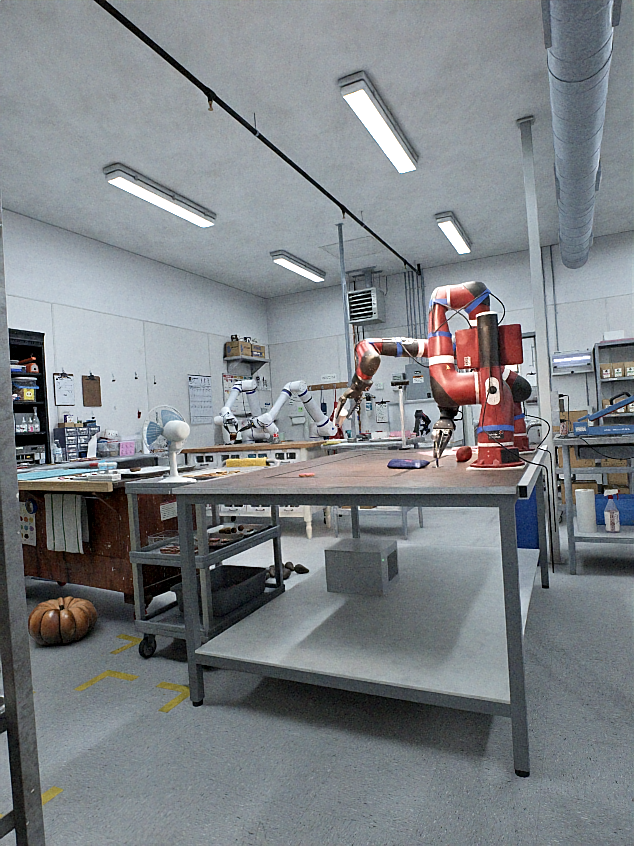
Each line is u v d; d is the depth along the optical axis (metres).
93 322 5.499
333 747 1.791
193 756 1.789
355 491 1.778
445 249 6.690
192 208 4.806
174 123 3.550
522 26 2.837
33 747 0.672
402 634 2.132
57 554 3.268
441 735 1.817
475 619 2.234
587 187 4.052
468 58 3.078
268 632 2.244
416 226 5.809
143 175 4.244
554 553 3.761
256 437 6.309
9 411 0.673
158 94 3.228
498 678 1.725
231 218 5.252
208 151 3.945
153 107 3.356
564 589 3.191
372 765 1.683
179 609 2.764
